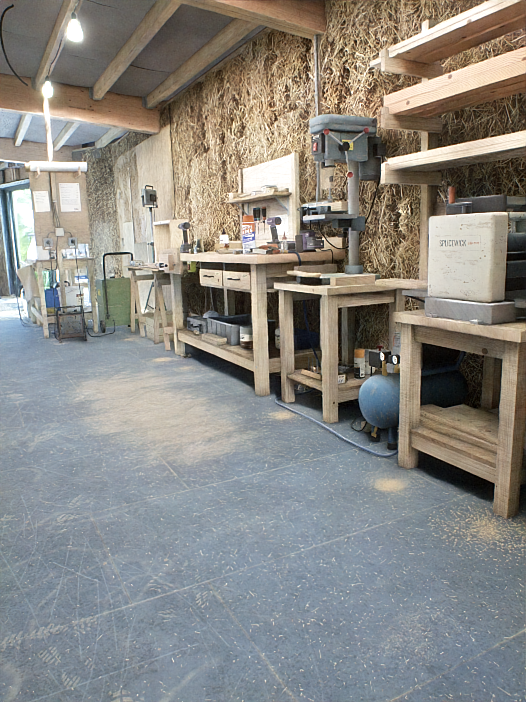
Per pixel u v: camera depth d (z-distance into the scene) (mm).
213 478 2286
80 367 4474
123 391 3695
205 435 2800
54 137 8607
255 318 3388
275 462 2430
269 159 4202
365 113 3203
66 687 1201
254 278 3335
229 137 4799
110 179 8682
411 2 2774
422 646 1293
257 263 3217
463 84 2115
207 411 3197
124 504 2078
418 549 1707
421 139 2680
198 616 1433
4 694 1181
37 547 1788
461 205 1931
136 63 5141
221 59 4954
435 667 1225
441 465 2329
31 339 5945
